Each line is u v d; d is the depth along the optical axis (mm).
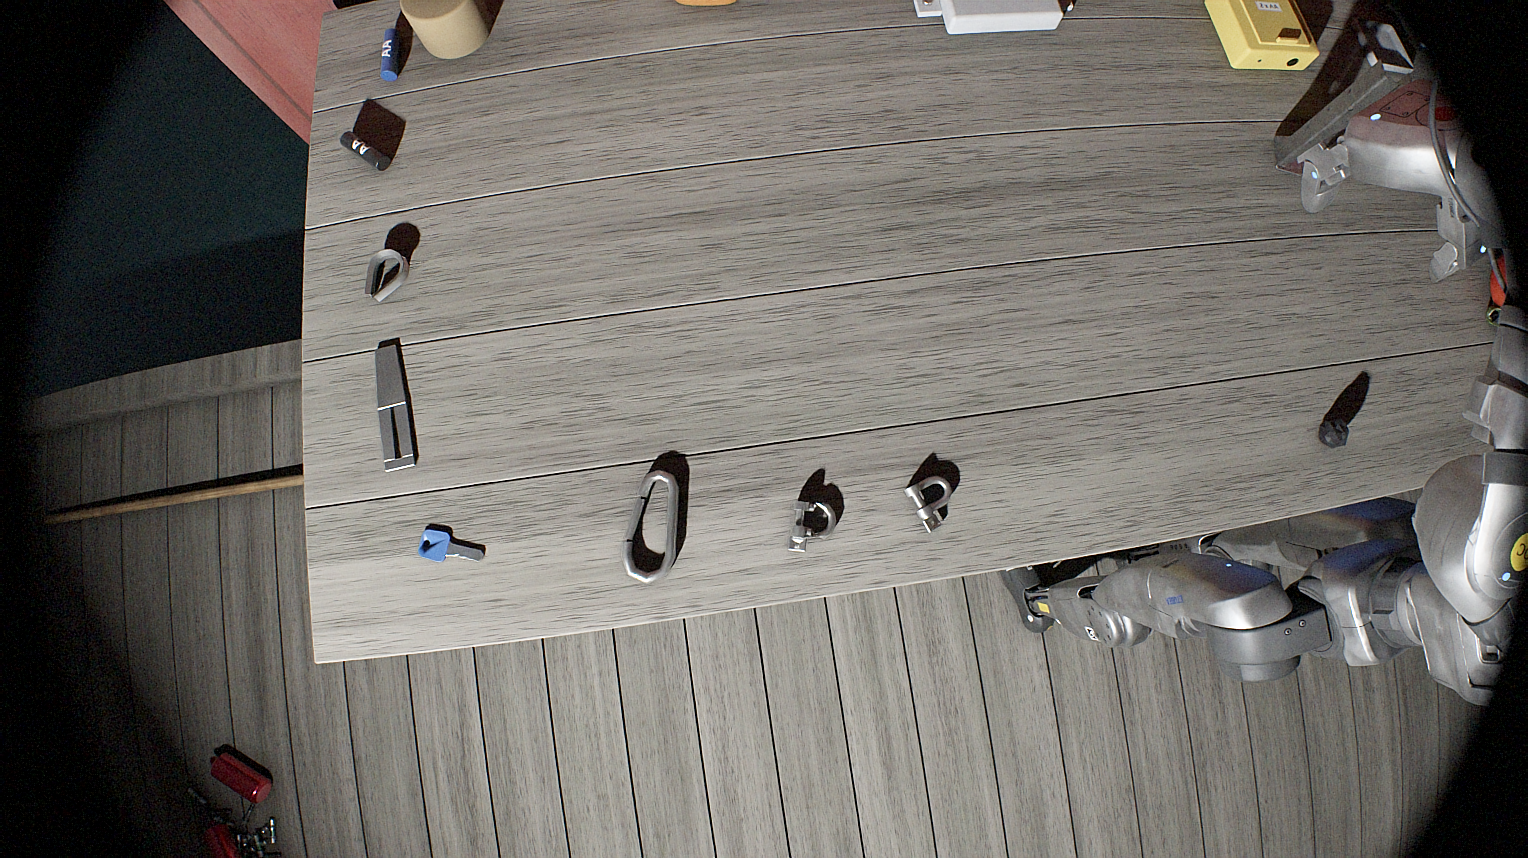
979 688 1316
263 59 618
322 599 474
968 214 534
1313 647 639
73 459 1355
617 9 563
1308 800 1280
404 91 547
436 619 474
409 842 1243
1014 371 513
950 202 536
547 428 499
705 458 497
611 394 504
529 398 503
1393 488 503
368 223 525
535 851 1247
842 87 552
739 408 504
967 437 503
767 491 494
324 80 548
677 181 535
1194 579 734
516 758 1277
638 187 533
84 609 1300
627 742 1306
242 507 1348
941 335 517
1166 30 572
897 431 503
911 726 1302
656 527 488
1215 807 1279
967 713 1308
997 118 550
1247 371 517
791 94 550
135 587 1311
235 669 1290
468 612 475
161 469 1357
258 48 601
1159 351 518
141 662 1284
